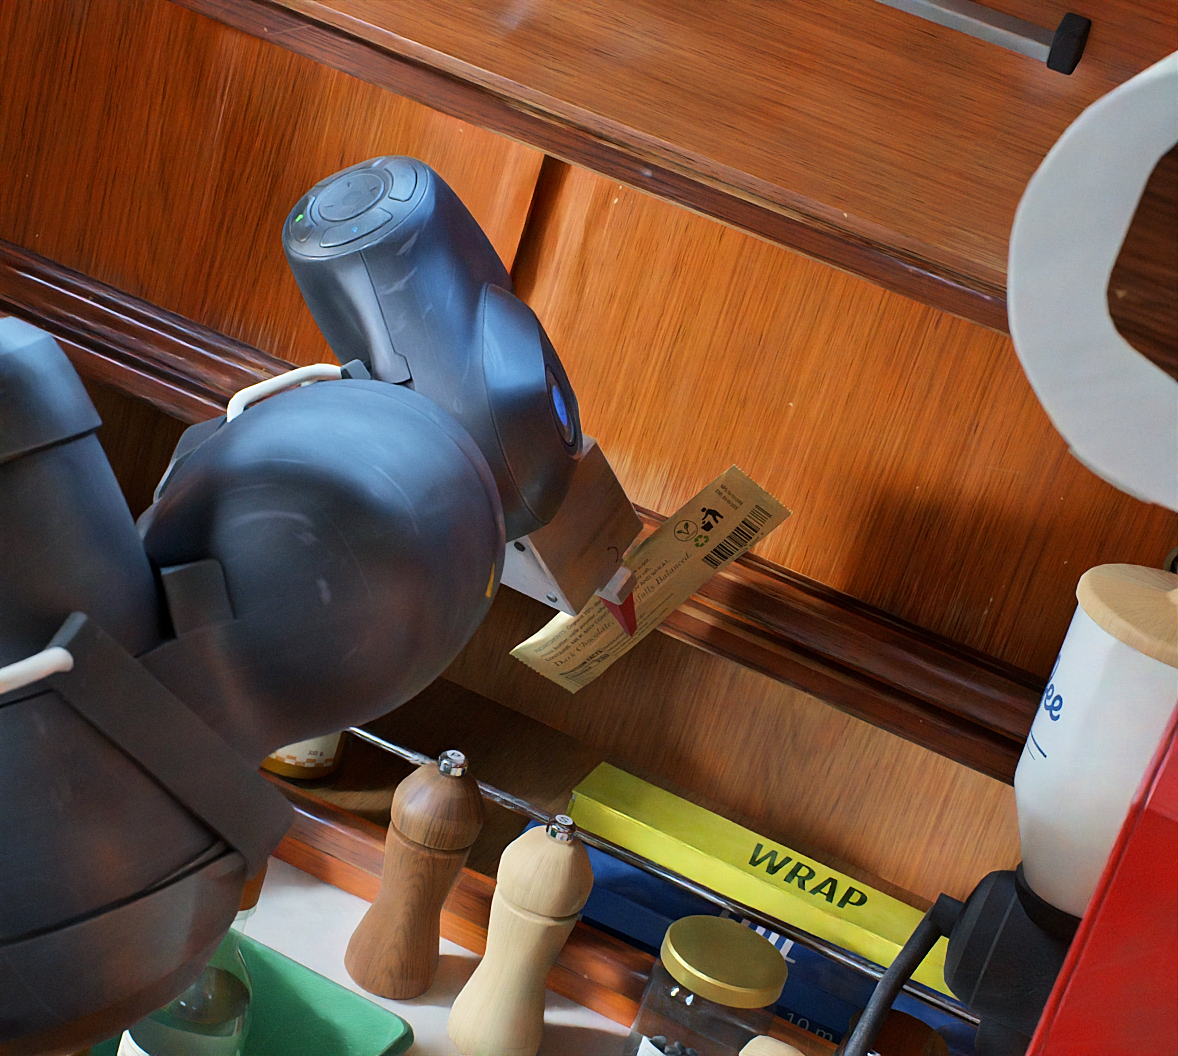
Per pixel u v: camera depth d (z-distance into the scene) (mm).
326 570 758
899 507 1404
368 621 763
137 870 727
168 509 775
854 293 1381
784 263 1390
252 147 1471
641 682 1784
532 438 1082
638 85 1255
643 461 1450
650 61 1240
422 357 1085
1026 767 1127
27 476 712
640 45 1236
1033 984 1139
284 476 765
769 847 1637
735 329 1410
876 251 1328
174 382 1499
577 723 1810
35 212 1532
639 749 1799
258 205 1480
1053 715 1110
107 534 731
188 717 733
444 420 871
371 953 1468
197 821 744
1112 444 592
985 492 1385
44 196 1527
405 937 1464
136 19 1475
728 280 1404
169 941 734
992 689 1372
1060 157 579
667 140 1272
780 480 1424
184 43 1469
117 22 1480
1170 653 1062
